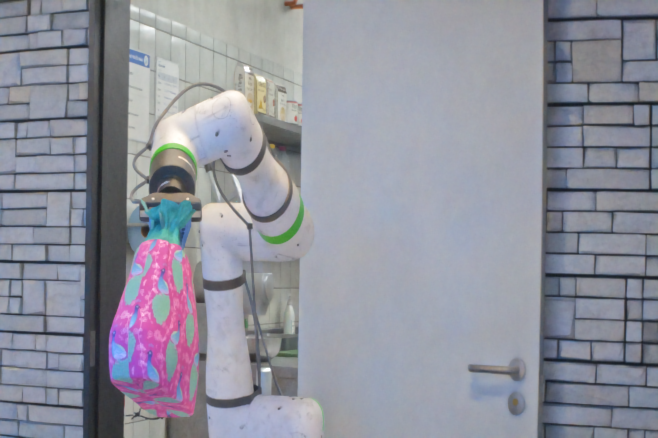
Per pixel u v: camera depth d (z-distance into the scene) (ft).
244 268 18.512
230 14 20.302
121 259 15.280
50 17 14.901
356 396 12.826
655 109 11.849
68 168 14.811
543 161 11.682
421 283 12.397
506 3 11.844
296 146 22.815
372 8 12.684
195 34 19.127
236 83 19.496
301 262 13.193
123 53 15.203
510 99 11.835
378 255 12.671
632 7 11.890
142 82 17.617
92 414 14.731
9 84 15.194
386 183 12.613
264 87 20.134
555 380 12.339
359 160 12.788
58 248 14.886
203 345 18.591
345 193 12.885
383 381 12.647
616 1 11.961
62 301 14.883
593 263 12.110
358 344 12.810
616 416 12.032
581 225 12.173
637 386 12.008
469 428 12.106
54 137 14.972
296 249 9.920
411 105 12.443
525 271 11.765
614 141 12.008
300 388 13.210
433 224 12.317
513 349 11.840
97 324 14.790
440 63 12.255
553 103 12.357
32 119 15.109
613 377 12.052
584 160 12.186
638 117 11.900
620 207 11.996
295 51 22.920
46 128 14.917
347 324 12.882
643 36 11.876
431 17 12.305
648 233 11.955
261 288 18.335
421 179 12.388
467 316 12.114
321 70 13.036
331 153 12.976
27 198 15.066
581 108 12.204
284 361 18.679
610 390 12.069
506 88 11.857
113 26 14.966
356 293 12.819
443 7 12.228
